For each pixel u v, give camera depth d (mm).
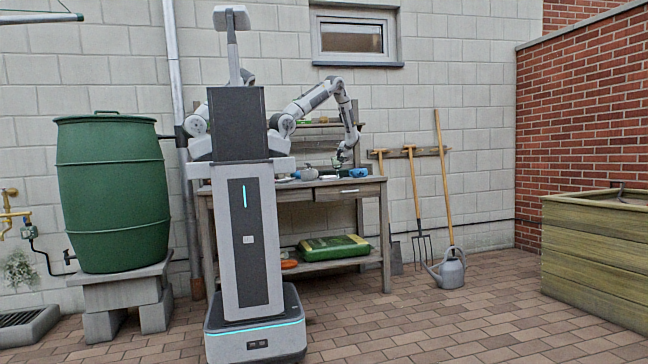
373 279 2955
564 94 2980
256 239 1678
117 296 2133
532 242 3428
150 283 2177
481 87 3346
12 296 2472
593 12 3618
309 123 2744
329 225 3069
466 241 3482
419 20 3101
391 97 3104
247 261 1680
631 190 2484
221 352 1662
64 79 2424
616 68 2578
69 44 2411
